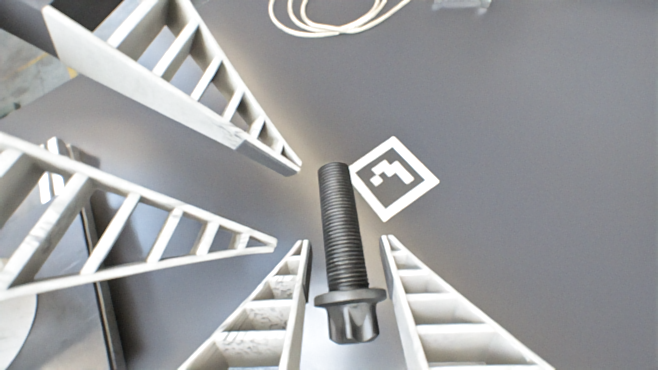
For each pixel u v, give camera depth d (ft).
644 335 0.814
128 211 0.174
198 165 1.387
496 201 1.055
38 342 0.977
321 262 1.072
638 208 0.960
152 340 1.057
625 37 1.269
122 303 1.143
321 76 1.503
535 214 1.010
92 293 1.022
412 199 1.116
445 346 0.199
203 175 1.354
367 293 0.254
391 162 1.203
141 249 1.237
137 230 1.284
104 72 0.202
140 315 1.108
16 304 0.995
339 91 1.434
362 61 1.497
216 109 1.536
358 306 0.259
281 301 0.230
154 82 0.199
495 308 0.908
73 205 0.167
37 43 0.189
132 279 1.182
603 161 1.049
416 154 1.200
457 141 1.192
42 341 0.976
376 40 1.548
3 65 6.734
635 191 0.985
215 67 0.235
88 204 1.381
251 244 1.155
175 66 0.236
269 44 1.699
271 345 0.203
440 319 0.232
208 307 1.074
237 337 0.201
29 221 1.227
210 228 0.211
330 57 1.555
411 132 1.252
